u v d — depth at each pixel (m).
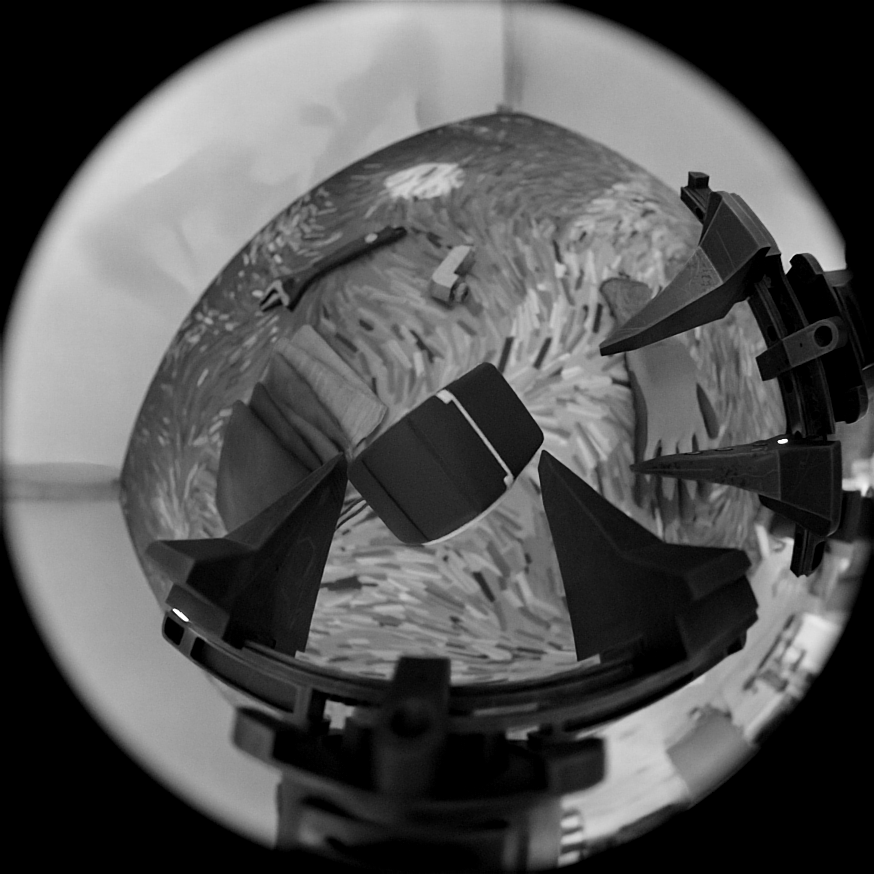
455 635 0.195
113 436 0.248
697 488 0.177
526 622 0.189
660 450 0.177
